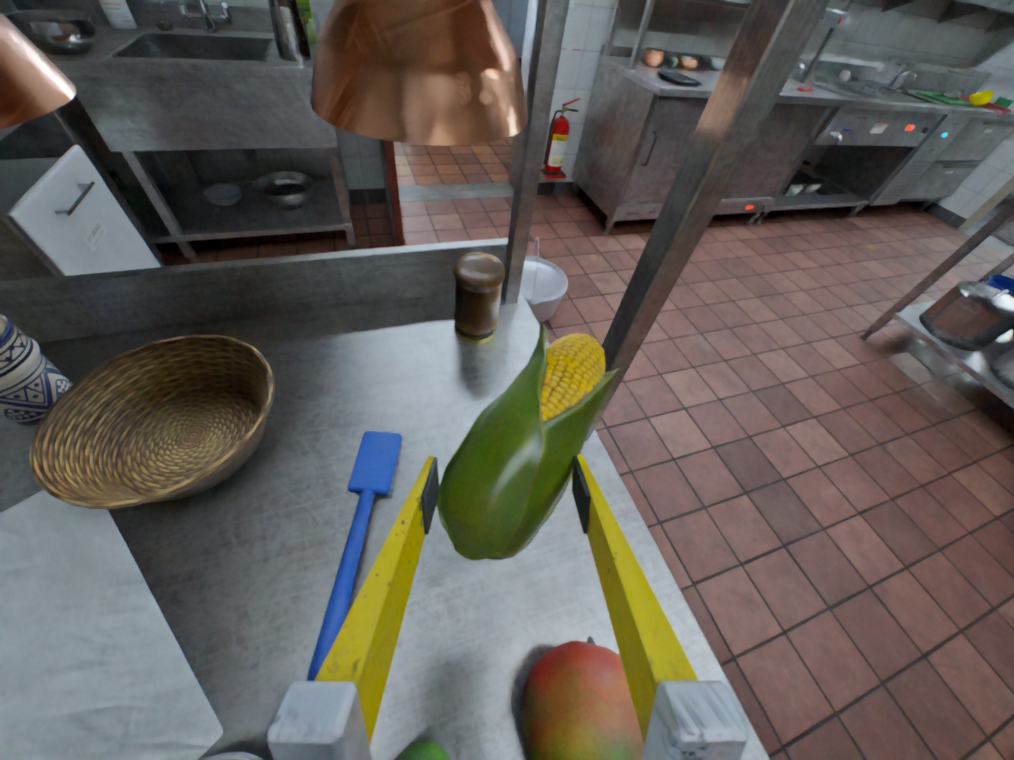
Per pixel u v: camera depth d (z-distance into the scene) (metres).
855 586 1.265
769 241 2.867
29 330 0.475
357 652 0.099
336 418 0.468
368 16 0.201
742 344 2.034
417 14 0.200
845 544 1.359
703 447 1.572
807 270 2.641
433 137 0.223
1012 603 1.278
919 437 1.736
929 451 1.687
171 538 0.362
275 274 0.524
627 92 2.143
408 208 2.594
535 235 2.540
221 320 0.552
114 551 0.348
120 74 1.313
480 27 0.215
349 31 0.206
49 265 1.164
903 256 2.974
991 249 3.282
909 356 2.129
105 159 1.968
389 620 0.118
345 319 0.581
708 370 1.874
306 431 0.452
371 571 0.124
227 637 0.318
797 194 3.119
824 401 1.821
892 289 2.605
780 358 1.993
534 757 0.254
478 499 0.171
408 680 0.313
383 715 0.297
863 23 2.676
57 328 0.484
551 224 2.663
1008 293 1.930
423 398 0.501
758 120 0.206
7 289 0.432
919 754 0.990
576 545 0.400
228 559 0.356
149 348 0.430
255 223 1.938
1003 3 2.597
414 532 0.151
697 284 2.367
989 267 3.033
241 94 1.466
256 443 0.415
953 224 3.511
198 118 1.478
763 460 1.562
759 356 1.984
